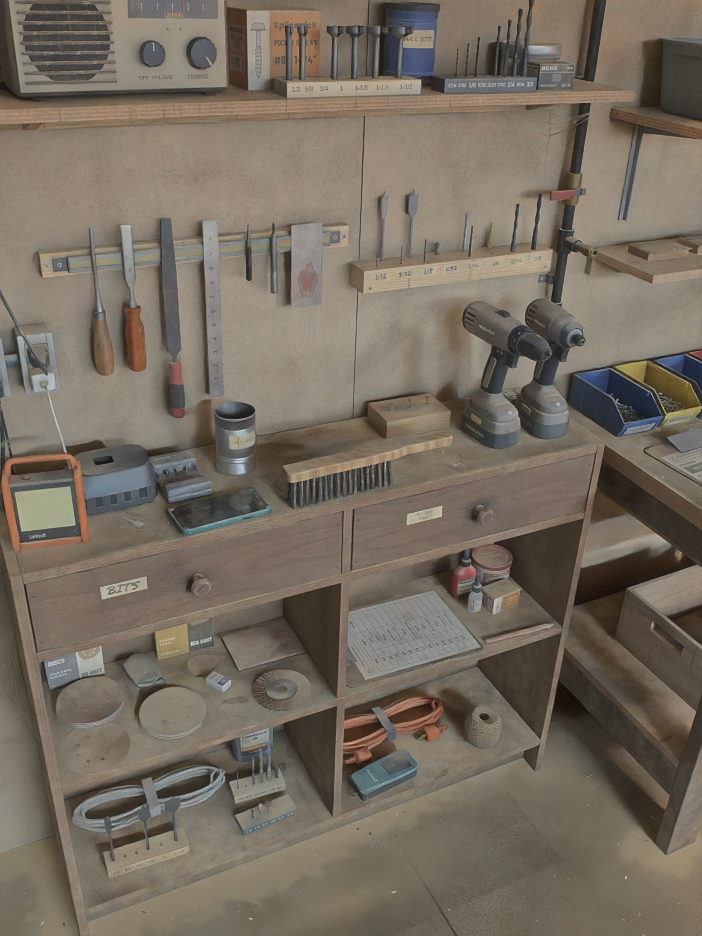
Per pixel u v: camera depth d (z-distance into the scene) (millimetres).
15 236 1400
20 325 1467
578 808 2143
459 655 1911
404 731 2169
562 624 2007
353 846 2031
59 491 1370
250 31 1316
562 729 2364
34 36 1154
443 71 1584
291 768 2080
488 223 1774
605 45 1703
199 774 2048
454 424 1834
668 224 1983
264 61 1346
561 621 2008
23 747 1870
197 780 2040
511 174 1745
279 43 1344
